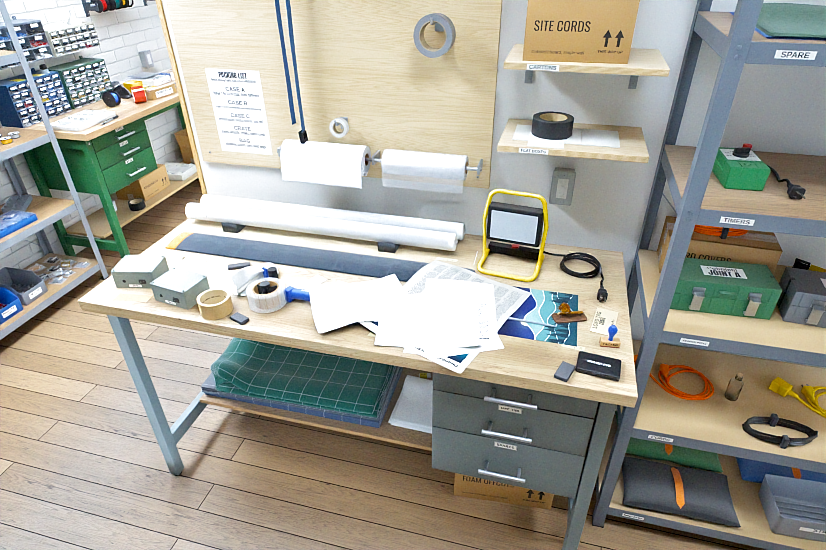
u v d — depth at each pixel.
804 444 1.584
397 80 1.731
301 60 1.778
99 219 3.561
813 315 1.428
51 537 1.931
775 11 1.234
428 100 1.739
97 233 3.397
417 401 2.131
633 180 1.723
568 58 1.374
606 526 1.944
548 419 1.458
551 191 1.760
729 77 1.097
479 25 1.583
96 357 2.741
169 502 2.044
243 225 2.008
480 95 1.688
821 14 1.208
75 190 3.055
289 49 1.769
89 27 3.314
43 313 3.061
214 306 1.520
